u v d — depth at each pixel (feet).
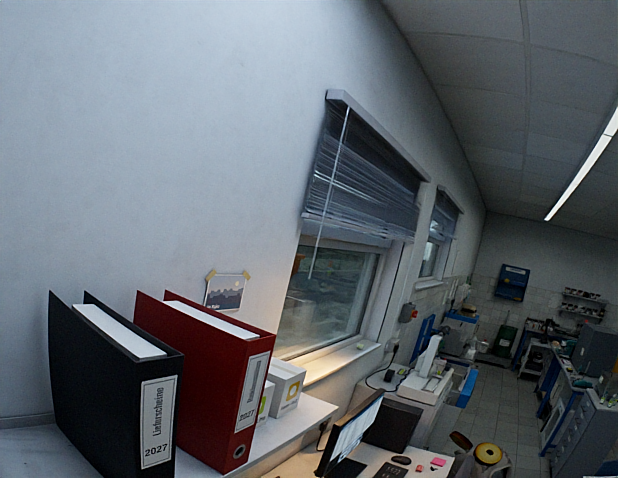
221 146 2.792
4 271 1.498
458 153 10.800
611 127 5.108
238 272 3.317
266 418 2.766
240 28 2.568
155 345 1.595
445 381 7.120
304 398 3.461
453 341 12.682
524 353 19.627
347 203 4.575
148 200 2.335
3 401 1.445
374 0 4.295
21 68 1.280
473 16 4.095
